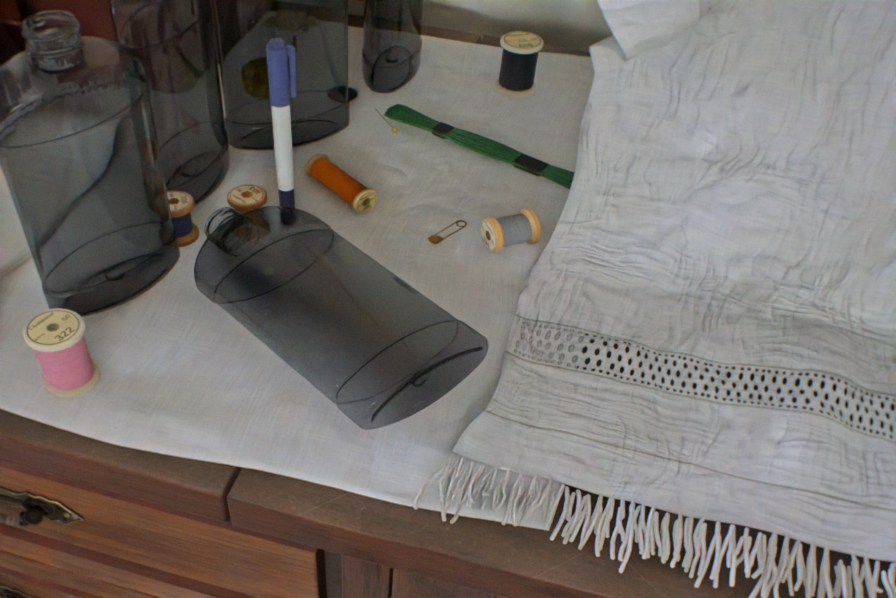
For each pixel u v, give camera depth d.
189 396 0.536
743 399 0.534
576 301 0.577
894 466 0.508
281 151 0.590
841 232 0.545
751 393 0.538
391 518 0.488
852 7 0.474
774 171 0.551
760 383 0.542
